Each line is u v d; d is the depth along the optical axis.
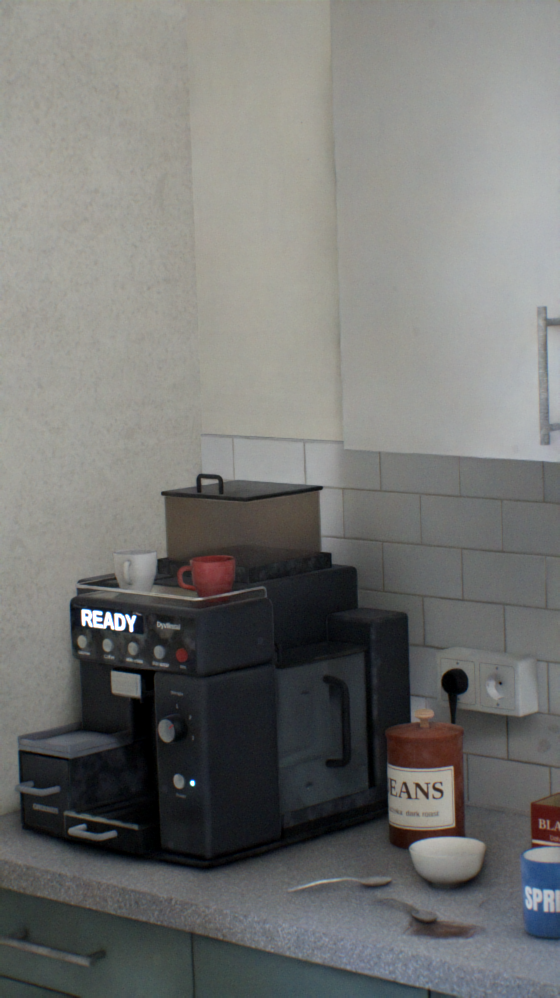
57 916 3.535
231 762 3.451
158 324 3.983
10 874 3.531
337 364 3.856
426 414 3.315
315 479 3.899
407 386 3.331
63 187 3.825
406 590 3.800
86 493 3.892
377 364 3.362
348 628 3.680
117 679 3.554
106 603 3.517
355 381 3.391
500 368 3.224
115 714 3.696
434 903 3.247
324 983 3.201
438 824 3.499
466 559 3.715
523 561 3.644
